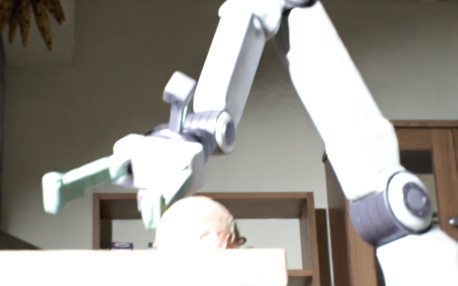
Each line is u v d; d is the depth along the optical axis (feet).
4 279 3.114
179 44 14.006
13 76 13.652
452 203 12.427
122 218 13.043
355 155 4.636
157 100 13.698
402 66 14.162
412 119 13.900
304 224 12.867
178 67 13.887
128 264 3.161
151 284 3.145
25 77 13.660
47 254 3.152
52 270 3.136
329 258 13.141
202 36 14.075
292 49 4.683
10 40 11.128
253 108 13.769
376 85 14.031
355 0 14.458
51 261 3.145
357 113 4.701
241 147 13.564
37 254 3.150
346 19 14.343
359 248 12.140
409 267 4.617
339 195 12.646
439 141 12.693
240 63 4.407
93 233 12.318
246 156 13.527
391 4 14.483
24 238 12.913
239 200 12.682
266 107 13.789
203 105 4.307
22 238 12.911
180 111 3.920
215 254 3.194
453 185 12.508
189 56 13.956
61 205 3.727
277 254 3.210
